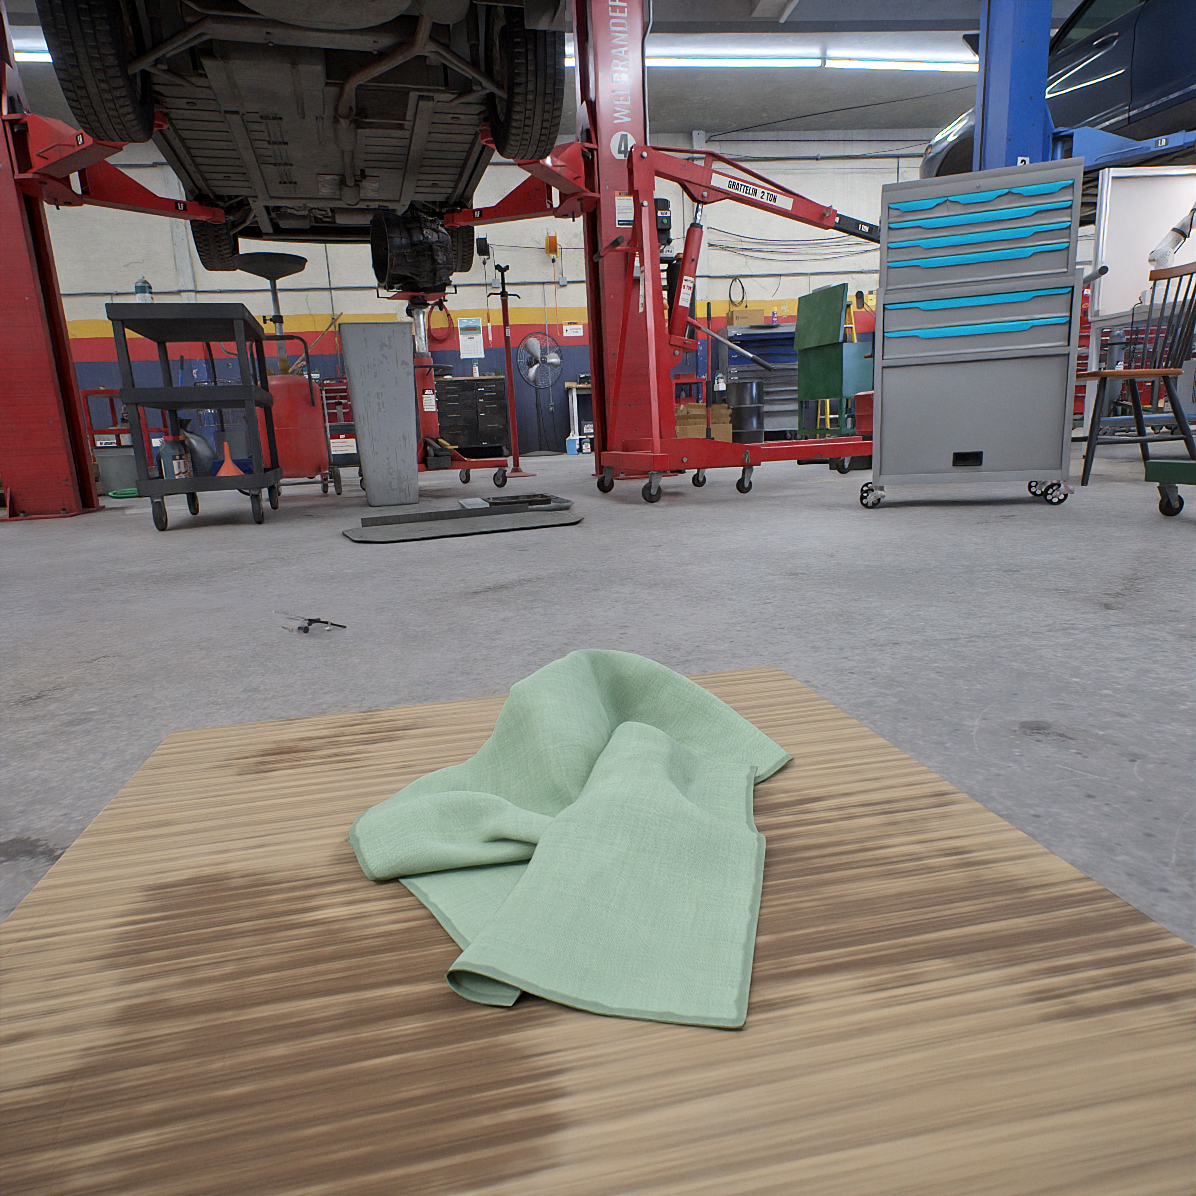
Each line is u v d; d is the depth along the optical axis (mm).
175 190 10140
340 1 3096
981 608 1454
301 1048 305
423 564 2268
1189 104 5198
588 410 11345
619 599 1683
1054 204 2720
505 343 6115
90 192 4680
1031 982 320
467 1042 303
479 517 3315
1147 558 1825
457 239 5858
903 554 2035
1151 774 785
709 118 10339
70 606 1915
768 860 415
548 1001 322
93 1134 273
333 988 336
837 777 505
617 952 342
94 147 3894
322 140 4414
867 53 8754
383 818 437
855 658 1197
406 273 4757
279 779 546
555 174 4602
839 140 11012
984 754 847
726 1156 251
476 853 417
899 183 2836
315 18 3211
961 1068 280
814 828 445
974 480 2899
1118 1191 236
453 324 10882
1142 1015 301
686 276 3874
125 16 3295
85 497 4952
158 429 7911
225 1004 331
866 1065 283
